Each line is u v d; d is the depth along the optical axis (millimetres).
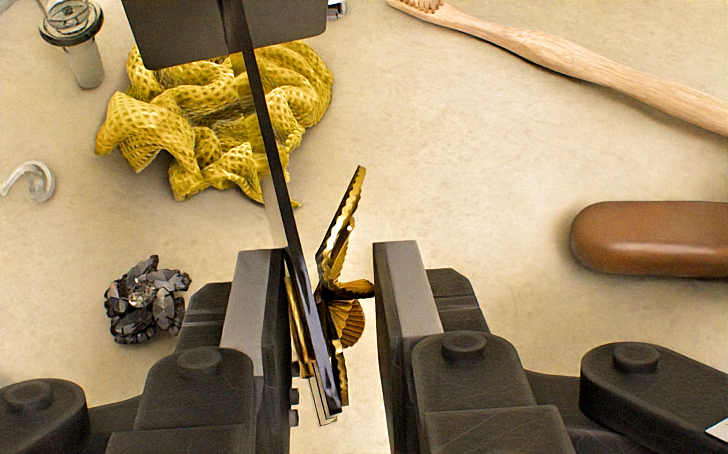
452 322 127
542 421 83
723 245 318
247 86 142
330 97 393
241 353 110
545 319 325
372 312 331
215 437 84
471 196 360
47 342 330
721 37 407
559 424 83
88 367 323
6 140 392
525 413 85
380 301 133
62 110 401
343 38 418
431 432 83
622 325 322
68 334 332
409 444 114
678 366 102
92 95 405
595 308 326
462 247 345
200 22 178
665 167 363
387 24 422
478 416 85
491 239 347
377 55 410
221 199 365
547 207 354
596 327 322
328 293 136
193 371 104
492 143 375
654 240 321
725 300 325
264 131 132
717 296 326
